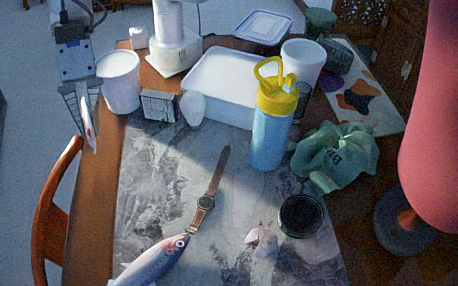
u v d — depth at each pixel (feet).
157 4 2.414
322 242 1.470
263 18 2.980
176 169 1.902
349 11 6.583
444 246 1.285
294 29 9.243
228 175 1.881
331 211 1.665
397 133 2.188
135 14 9.872
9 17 10.259
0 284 2.551
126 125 2.228
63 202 4.200
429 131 0.900
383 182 1.812
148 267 1.247
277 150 1.760
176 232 1.531
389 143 2.107
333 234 1.507
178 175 1.864
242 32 2.727
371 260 1.342
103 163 1.916
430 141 0.894
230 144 2.095
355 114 2.347
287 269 1.344
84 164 1.889
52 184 1.736
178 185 1.802
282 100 1.511
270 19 2.968
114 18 9.649
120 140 2.100
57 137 5.368
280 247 1.463
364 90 2.606
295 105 1.567
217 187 1.782
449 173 0.784
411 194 1.057
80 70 1.350
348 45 3.261
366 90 2.607
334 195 1.762
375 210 1.562
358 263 1.342
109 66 2.144
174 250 1.334
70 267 1.251
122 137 2.132
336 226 1.572
